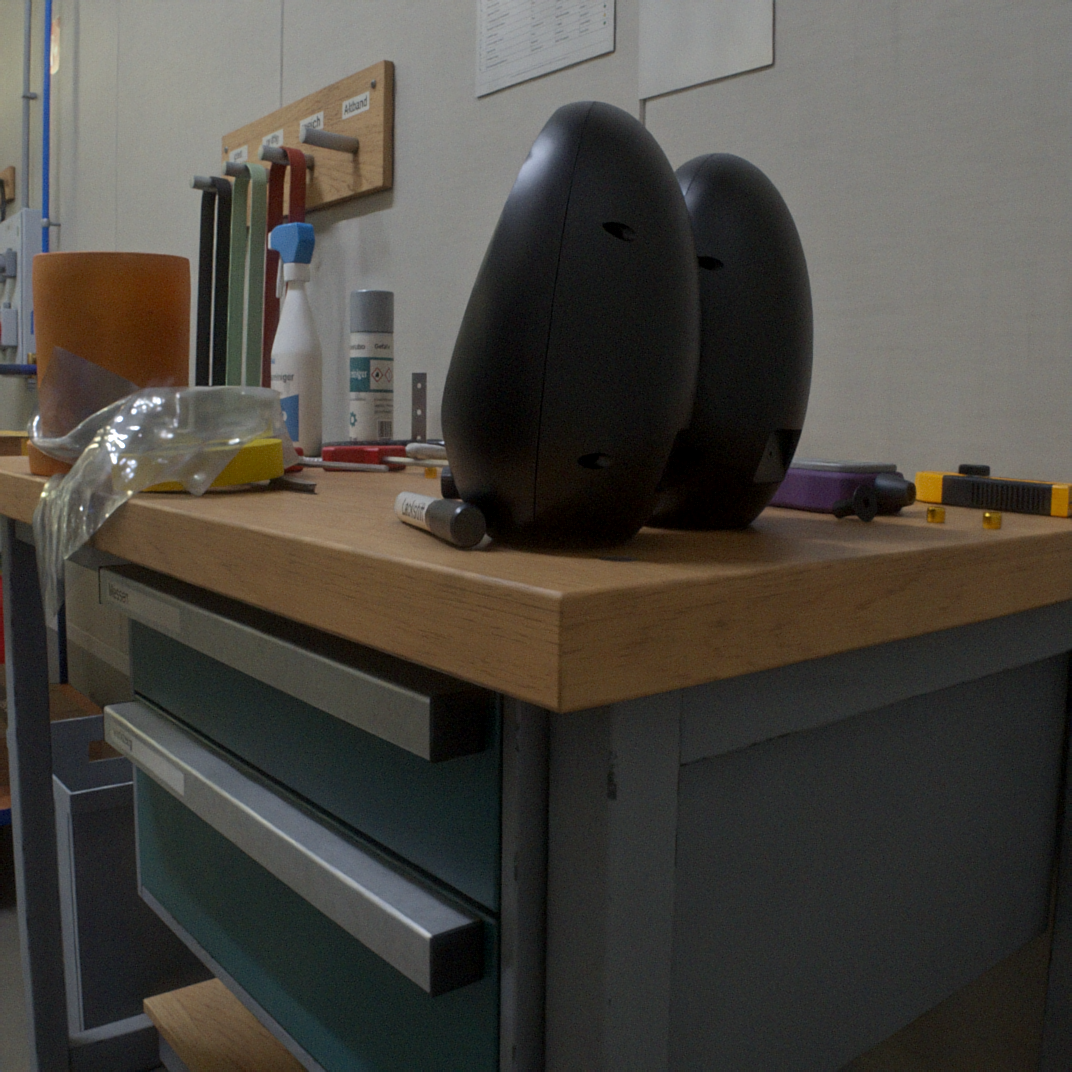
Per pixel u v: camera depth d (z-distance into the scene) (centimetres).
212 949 80.5
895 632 54.4
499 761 51.3
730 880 60.8
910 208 104.9
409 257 174.4
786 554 52.2
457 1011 54.9
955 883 77.8
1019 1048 99.2
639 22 131.7
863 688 59.8
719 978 61.0
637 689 42.8
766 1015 64.2
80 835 159.6
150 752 79.8
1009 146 96.4
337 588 53.1
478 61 157.4
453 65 162.8
